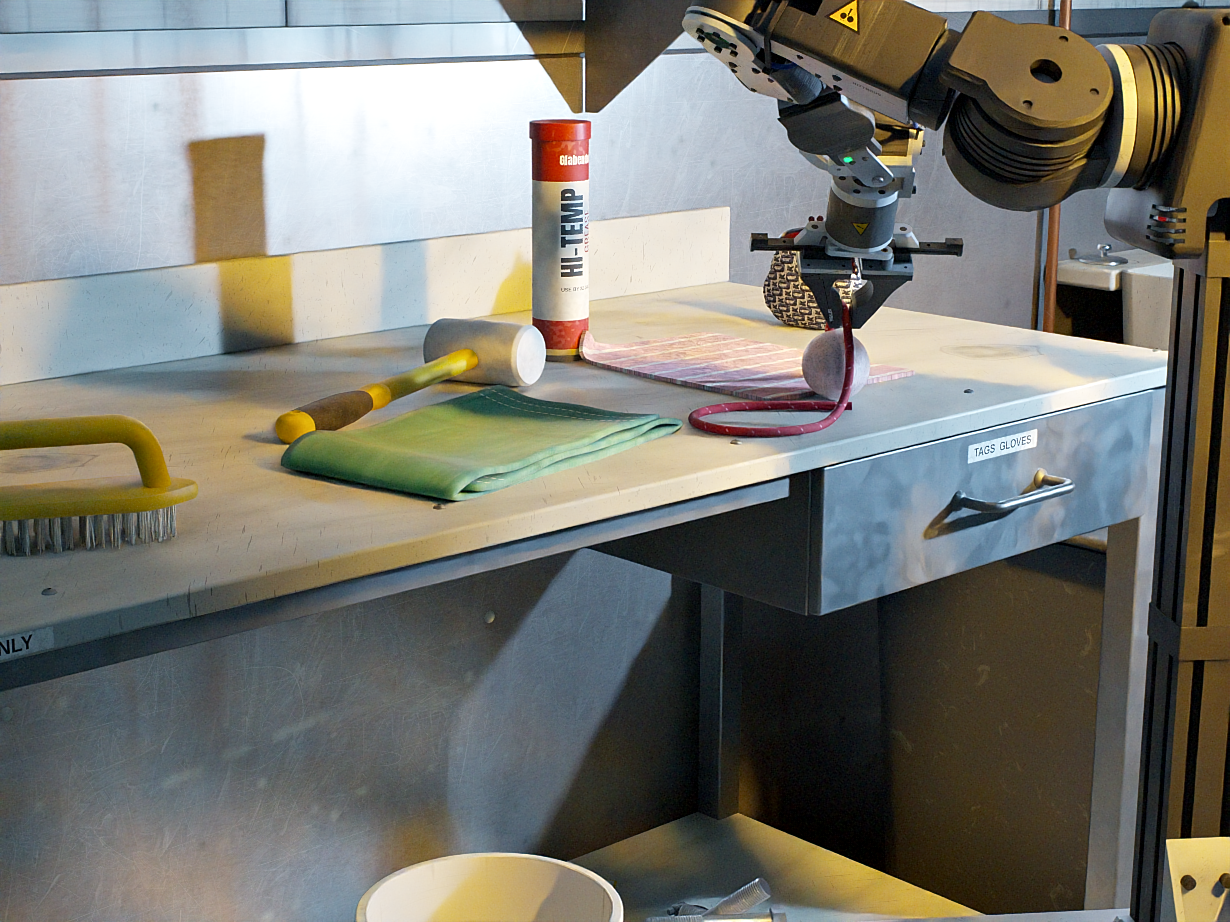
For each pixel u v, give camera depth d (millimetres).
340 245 2103
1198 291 1456
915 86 1465
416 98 2136
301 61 2030
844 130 1548
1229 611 1493
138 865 2068
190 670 2070
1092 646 2253
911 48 1406
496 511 1442
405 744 2280
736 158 2473
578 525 1524
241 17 1978
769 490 1663
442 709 2308
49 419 1338
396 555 1367
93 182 1903
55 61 1854
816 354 1784
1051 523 1914
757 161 2498
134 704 2032
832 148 1572
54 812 1992
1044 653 2304
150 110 1929
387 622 2232
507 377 1839
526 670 2385
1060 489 1839
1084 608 2251
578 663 2441
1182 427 1481
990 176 1409
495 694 2359
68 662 1253
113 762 2027
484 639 2332
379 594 1408
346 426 1702
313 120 2054
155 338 1955
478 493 1479
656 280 2392
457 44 2157
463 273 2195
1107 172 1411
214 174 1988
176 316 1966
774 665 2686
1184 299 1472
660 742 2563
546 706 2417
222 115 1983
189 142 1963
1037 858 2372
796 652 2712
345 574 1341
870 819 2886
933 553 1798
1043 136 1368
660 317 2226
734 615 2520
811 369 1786
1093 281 2876
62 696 1975
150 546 1352
